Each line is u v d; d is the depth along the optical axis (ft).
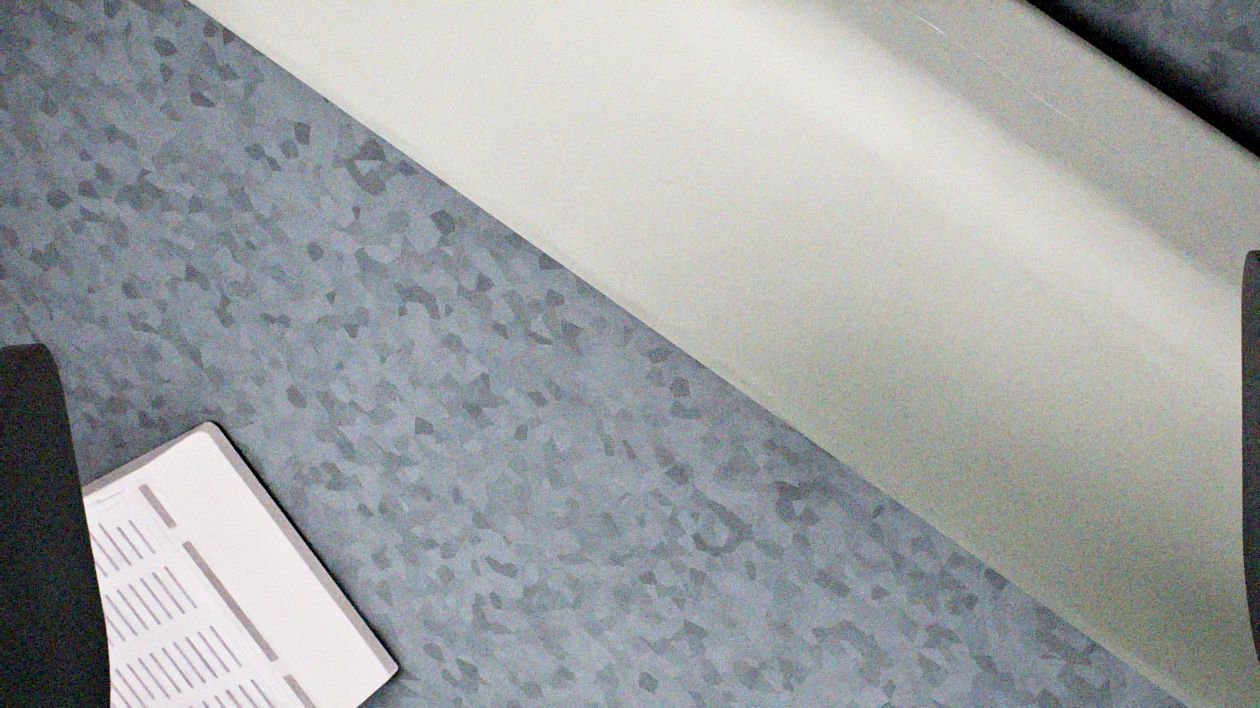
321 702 0.939
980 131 0.663
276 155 0.858
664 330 0.722
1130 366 0.661
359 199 0.852
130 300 0.916
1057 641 0.817
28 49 0.881
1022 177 0.660
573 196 0.713
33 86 0.888
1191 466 0.666
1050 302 0.662
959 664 0.838
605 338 0.836
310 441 0.911
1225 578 0.677
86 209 0.904
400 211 0.847
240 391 0.914
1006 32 0.686
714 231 0.698
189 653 0.955
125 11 0.856
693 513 0.854
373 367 0.883
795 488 0.832
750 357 0.711
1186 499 0.671
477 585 0.910
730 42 0.670
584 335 0.839
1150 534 0.681
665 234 0.705
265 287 0.887
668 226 0.704
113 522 0.940
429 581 0.919
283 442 0.917
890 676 0.852
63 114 0.888
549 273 0.833
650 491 0.858
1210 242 0.662
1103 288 0.656
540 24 0.692
